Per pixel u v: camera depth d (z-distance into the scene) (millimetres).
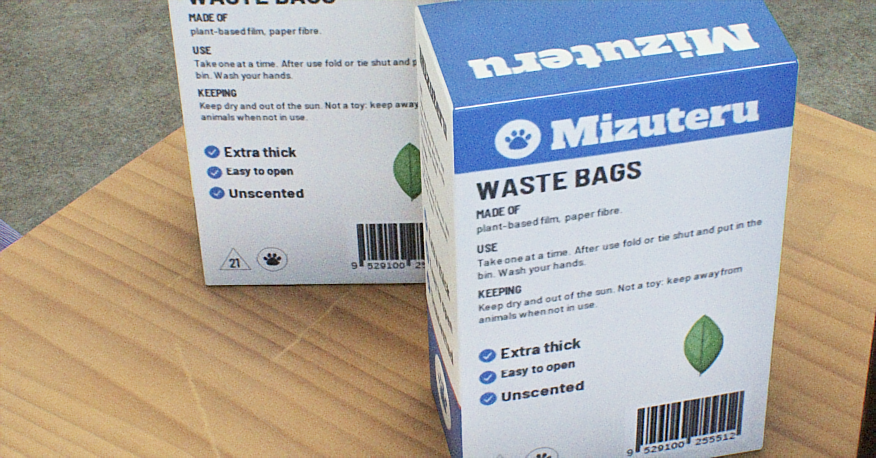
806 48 2427
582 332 491
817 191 614
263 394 551
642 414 512
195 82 542
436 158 473
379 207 567
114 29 2497
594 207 468
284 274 583
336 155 556
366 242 575
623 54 458
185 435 539
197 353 564
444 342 505
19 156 2299
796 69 457
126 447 536
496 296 479
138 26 2501
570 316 487
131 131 2331
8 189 2252
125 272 592
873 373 495
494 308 481
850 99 2344
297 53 536
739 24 466
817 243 595
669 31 465
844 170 621
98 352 566
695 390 511
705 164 467
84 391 554
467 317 481
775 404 543
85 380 557
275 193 564
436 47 462
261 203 567
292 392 551
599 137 457
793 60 456
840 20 2472
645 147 461
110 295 584
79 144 2314
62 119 2353
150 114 2356
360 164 557
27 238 606
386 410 545
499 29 467
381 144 553
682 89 454
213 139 554
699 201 474
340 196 564
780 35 462
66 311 579
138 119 2349
